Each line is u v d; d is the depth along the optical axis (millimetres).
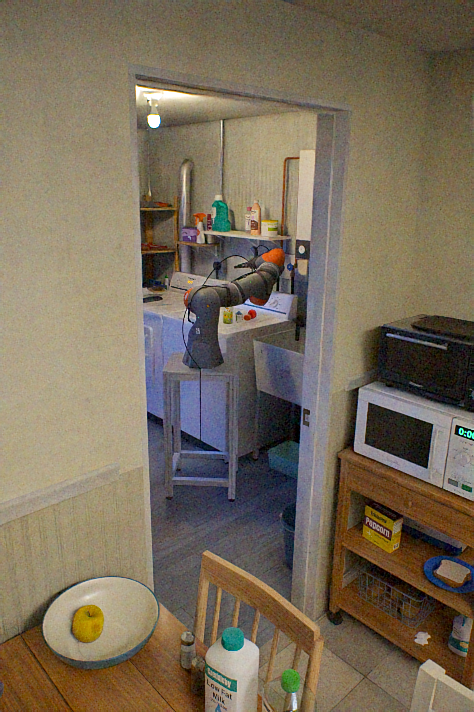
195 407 3769
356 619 2365
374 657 2170
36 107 1095
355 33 1686
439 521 1842
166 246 4771
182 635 1215
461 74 1933
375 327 2145
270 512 3147
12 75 1050
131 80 1220
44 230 1164
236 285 3152
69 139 1156
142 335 1399
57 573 1385
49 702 1138
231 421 3087
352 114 1763
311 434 2119
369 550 2148
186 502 3234
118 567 1520
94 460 1385
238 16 1376
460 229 2045
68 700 1144
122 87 1210
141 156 4848
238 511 3152
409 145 2024
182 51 1291
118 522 1484
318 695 2002
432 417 1810
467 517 1761
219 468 3632
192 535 2928
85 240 1233
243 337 3486
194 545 2846
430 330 1866
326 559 2297
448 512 1810
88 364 1311
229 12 1355
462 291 2085
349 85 1722
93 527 1430
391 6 1484
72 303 1247
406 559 2097
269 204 3928
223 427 3578
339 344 2004
